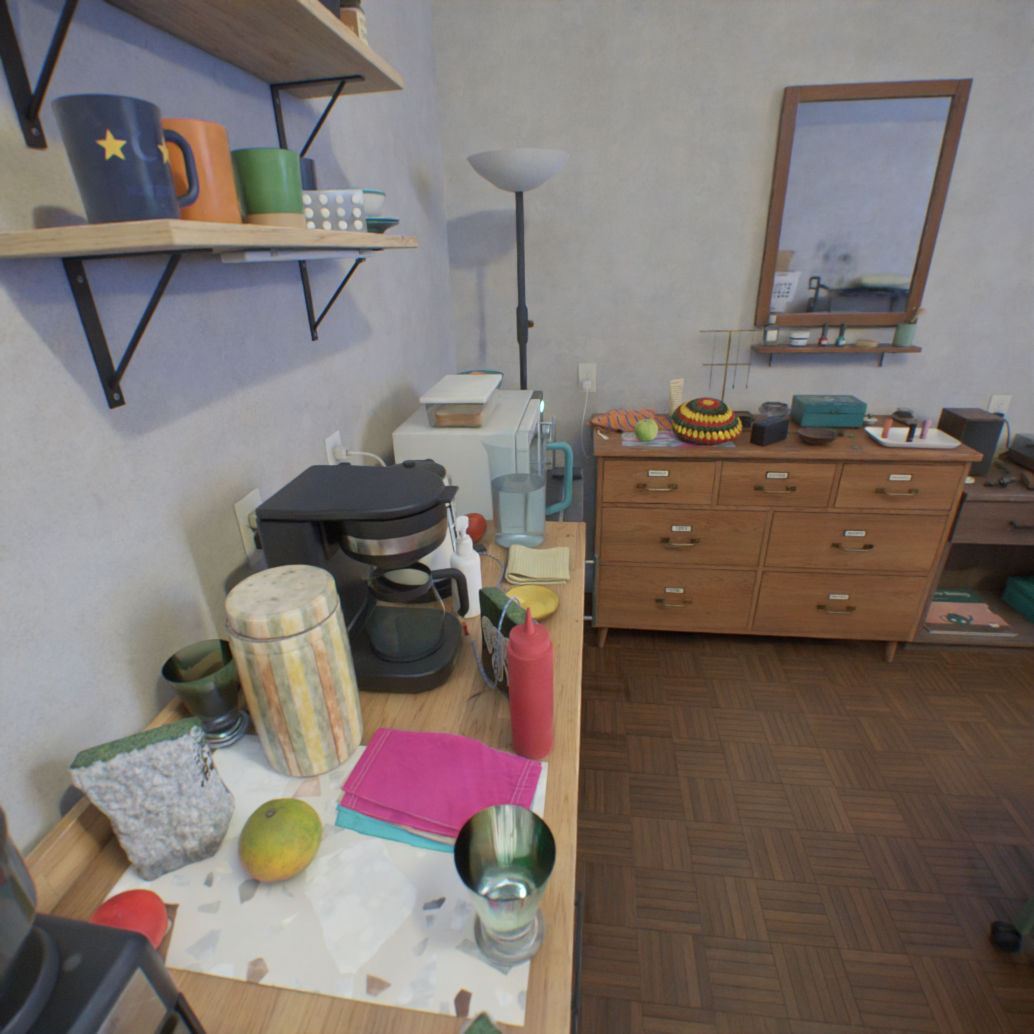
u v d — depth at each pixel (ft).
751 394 7.161
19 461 1.738
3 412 1.683
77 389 1.937
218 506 2.724
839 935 4.186
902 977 3.904
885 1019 3.685
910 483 5.863
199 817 1.848
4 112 1.640
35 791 1.805
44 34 1.748
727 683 6.751
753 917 4.341
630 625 7.104
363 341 4.424
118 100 1.465
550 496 5.162
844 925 4.248
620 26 5.762
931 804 5.148
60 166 1.834
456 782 2.104
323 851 1.911
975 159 5.803
